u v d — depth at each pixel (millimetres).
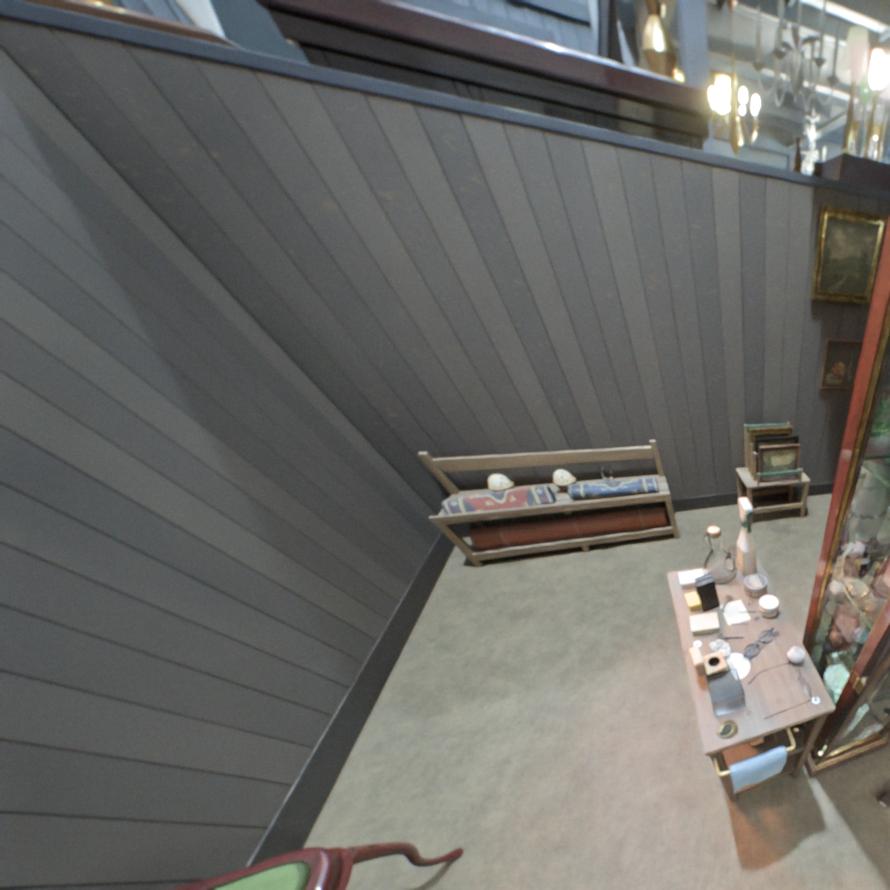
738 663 811
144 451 980
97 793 773
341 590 1438
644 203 1504
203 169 1120
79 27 924
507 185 1346
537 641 1749
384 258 1372
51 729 739
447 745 1355
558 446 2105
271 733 1096
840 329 2176
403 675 1555
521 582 2047
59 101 980
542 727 1436
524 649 1708
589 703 1529
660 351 1927
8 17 891
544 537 2146
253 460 1240
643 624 1886
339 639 1376
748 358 2114
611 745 1405
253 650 1105
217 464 1136
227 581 1085
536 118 1260
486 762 1322
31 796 700
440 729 1397
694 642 847
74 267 939
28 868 680
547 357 1775
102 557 862
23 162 898
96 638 823
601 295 1673
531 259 1509
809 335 2139
